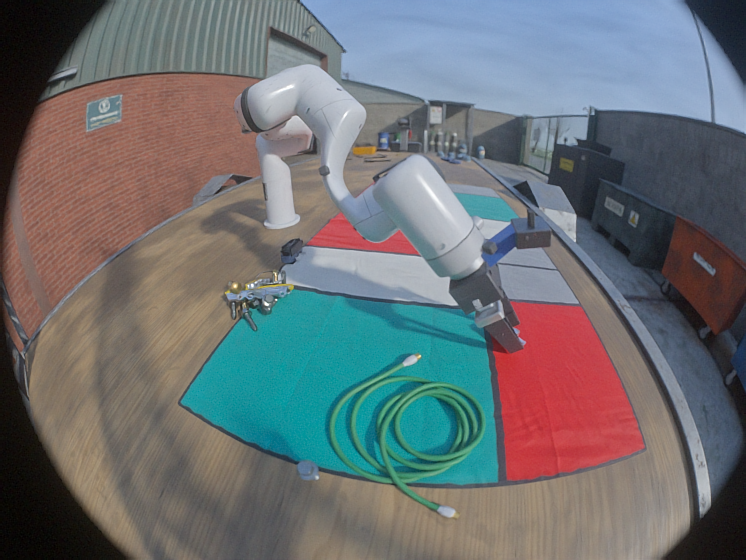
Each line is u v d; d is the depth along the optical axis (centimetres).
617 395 24.2
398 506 16.8
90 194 118.9
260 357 32.3
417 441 23.4
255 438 21.5
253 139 434.2
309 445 22.1
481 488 17.9
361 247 63.2
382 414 25.9
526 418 24.7
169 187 256.8
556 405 25.5
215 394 25.4
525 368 31.6
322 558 10.8
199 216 91.7
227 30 228.9
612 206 200.3
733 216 65.6
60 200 71.3
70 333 22.0
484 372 31.6
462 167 200.5
